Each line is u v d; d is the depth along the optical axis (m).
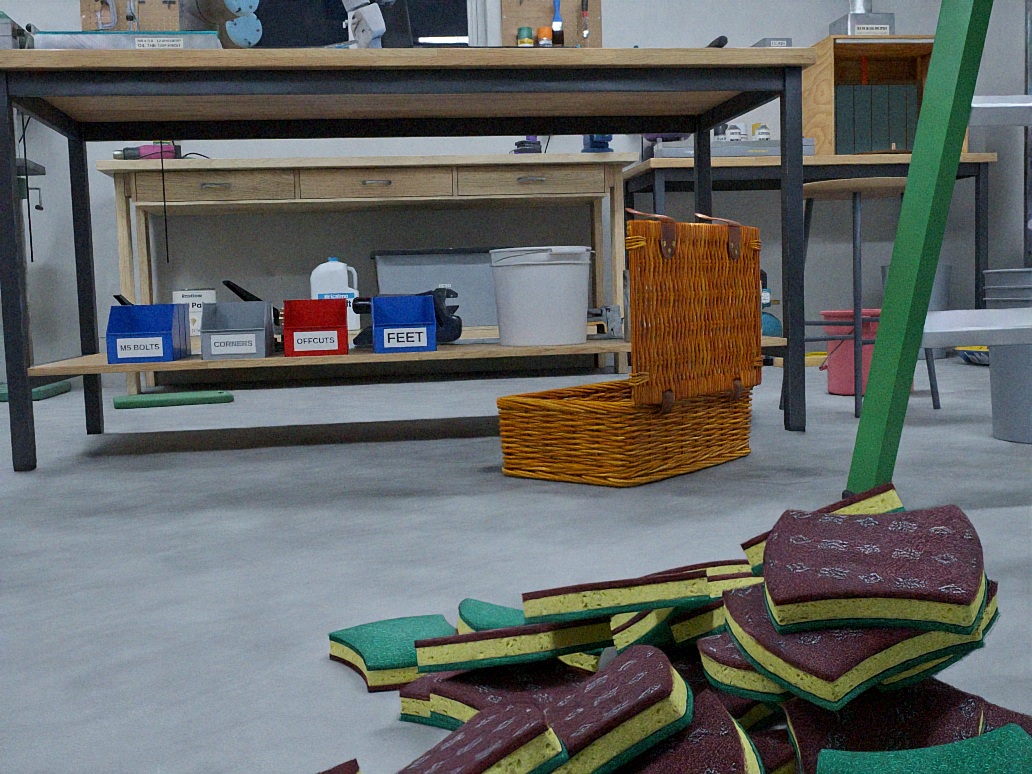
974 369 4.306
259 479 2.179
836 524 0.743
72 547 1.610
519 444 2.087
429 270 4.557
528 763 0.600
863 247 5.370
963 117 1.417
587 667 0.973
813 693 0.650
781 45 2.577
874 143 5.168
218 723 0.912
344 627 1.170
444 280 4.572
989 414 2.844
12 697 0.990
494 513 1.759
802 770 0.665
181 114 2.942
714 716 0.627
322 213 5.005
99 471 2.358
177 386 4.814
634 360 1.907
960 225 5.430
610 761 0.626
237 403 3.883
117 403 3.803
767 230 5.297
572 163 4.524
